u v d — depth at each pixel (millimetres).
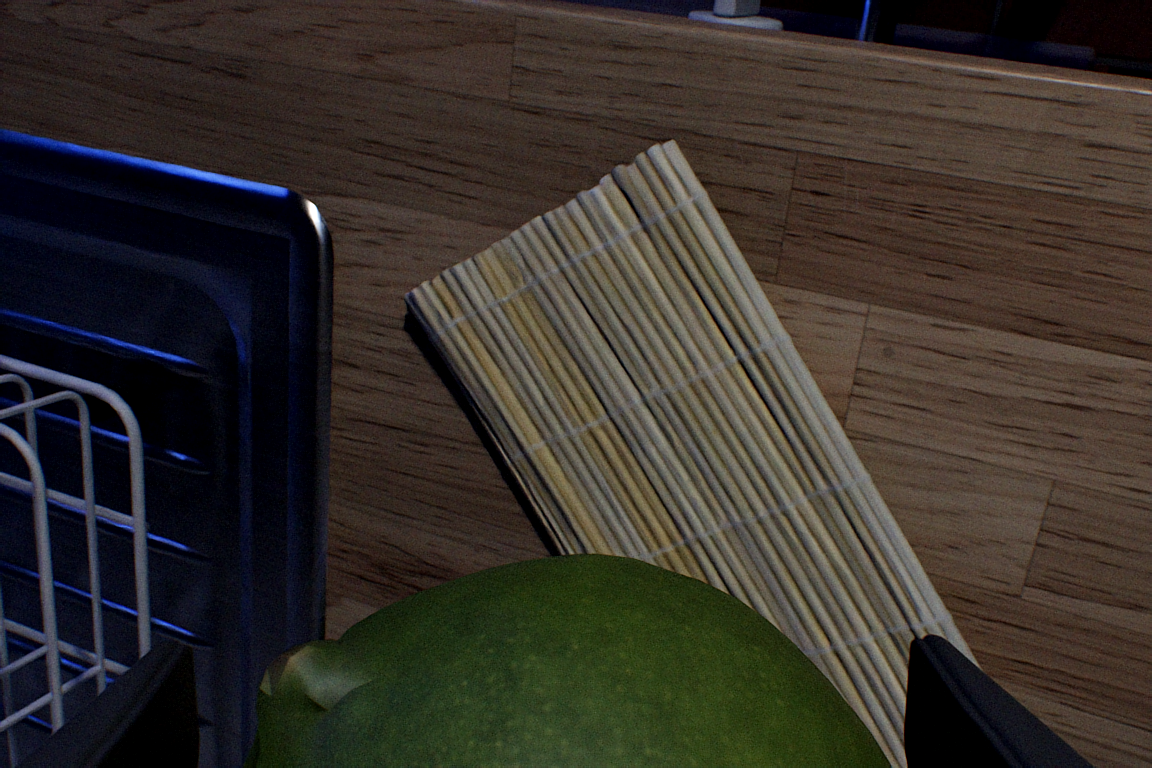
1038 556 352
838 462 358
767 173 348
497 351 393
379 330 423
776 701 98
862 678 380
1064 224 320
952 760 97
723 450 373
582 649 94
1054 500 345
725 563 388
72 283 483
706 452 375
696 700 93
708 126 351
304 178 415
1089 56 882
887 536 360
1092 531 343
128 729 91
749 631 106
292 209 417
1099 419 332
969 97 319
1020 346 335
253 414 457
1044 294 328
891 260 342
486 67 374
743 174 351
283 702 97
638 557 399
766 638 107
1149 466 331
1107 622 350
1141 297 318
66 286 485
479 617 99
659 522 394
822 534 369
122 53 430
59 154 453
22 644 573
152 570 519
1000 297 333
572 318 379
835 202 343
